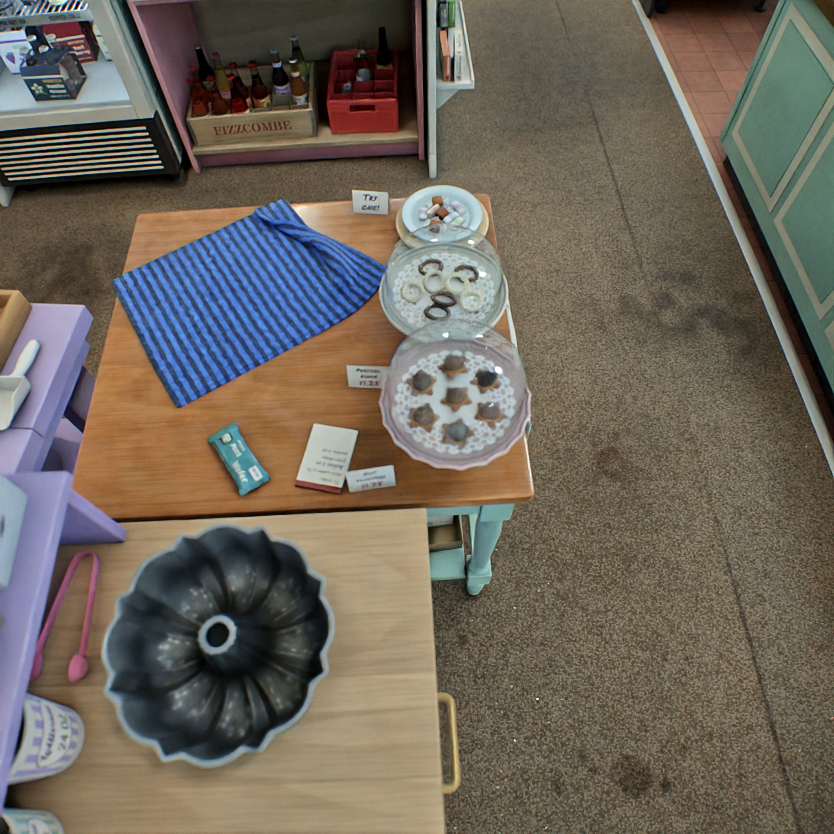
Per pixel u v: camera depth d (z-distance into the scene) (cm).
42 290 210.9
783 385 185.2
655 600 155.1
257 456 93.3
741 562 159.2
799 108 176.8
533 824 132.1
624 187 228.8
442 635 152.4
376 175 234.8
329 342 103.4
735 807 132.3
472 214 112.1
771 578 156.9
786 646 148.6
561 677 146.9
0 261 218.4
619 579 158.0
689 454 174.7
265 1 234.3
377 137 229.8
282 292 108.4
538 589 157.3
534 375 188.9
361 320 105.5
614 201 225.2
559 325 198.0
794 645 148.7
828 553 159.6
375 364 101.0
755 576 157.3
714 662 147.4
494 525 107.4
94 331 201.4
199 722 70.7
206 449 94.1
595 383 187.0
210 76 211.9
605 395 184.9
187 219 118.7
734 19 285.3
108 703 73.0
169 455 93.8
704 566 159.0
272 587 78.6
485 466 91.7
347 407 97.2
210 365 101.2
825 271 171.0
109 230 224.3
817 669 145.8
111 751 70.5
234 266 111.7
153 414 97.4
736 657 147.8
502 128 247.0
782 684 144.4
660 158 236.5
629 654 149.0
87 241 221.9
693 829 130.6
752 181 206.6
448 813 133.6
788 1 178.3
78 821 66.9
